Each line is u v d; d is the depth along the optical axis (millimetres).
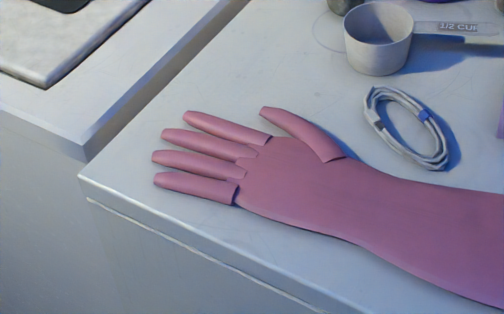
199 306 815
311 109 805
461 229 671
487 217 677
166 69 883
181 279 797
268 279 699
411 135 771
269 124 796
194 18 918
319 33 883
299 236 701
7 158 931
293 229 707
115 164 776
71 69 885
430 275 652
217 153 761
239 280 733
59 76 872
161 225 742
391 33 856
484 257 651
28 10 942
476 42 853
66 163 858
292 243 697
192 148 772
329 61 851
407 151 744
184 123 806
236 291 750
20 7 947
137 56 881
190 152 762
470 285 640
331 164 733
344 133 780
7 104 845
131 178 762
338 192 710
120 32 911
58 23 921
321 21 897
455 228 673
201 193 731
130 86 849
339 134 779
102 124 822
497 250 654
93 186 765
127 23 921
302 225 698
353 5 888
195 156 756
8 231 1081
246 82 839
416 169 742
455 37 861
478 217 678
